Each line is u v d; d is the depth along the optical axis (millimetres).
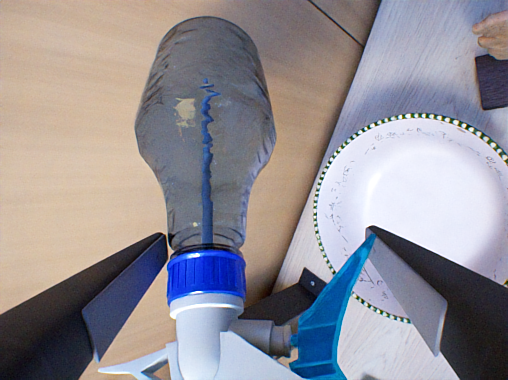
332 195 427
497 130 368
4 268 238
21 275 253
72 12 201
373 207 452
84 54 221
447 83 408
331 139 536
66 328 62
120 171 287
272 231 549
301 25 378
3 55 181
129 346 401
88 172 264
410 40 440
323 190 416
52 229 260
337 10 415
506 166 271
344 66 489
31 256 254
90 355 69
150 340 429
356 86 502
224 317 101
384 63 469
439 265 82
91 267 91
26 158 221
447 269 79
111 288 80
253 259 543
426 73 427
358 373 504
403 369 452
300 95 438
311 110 474
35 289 268
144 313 396
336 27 430
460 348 59
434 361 420
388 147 408
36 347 53
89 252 298
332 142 535
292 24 366
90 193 274
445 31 405
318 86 461
